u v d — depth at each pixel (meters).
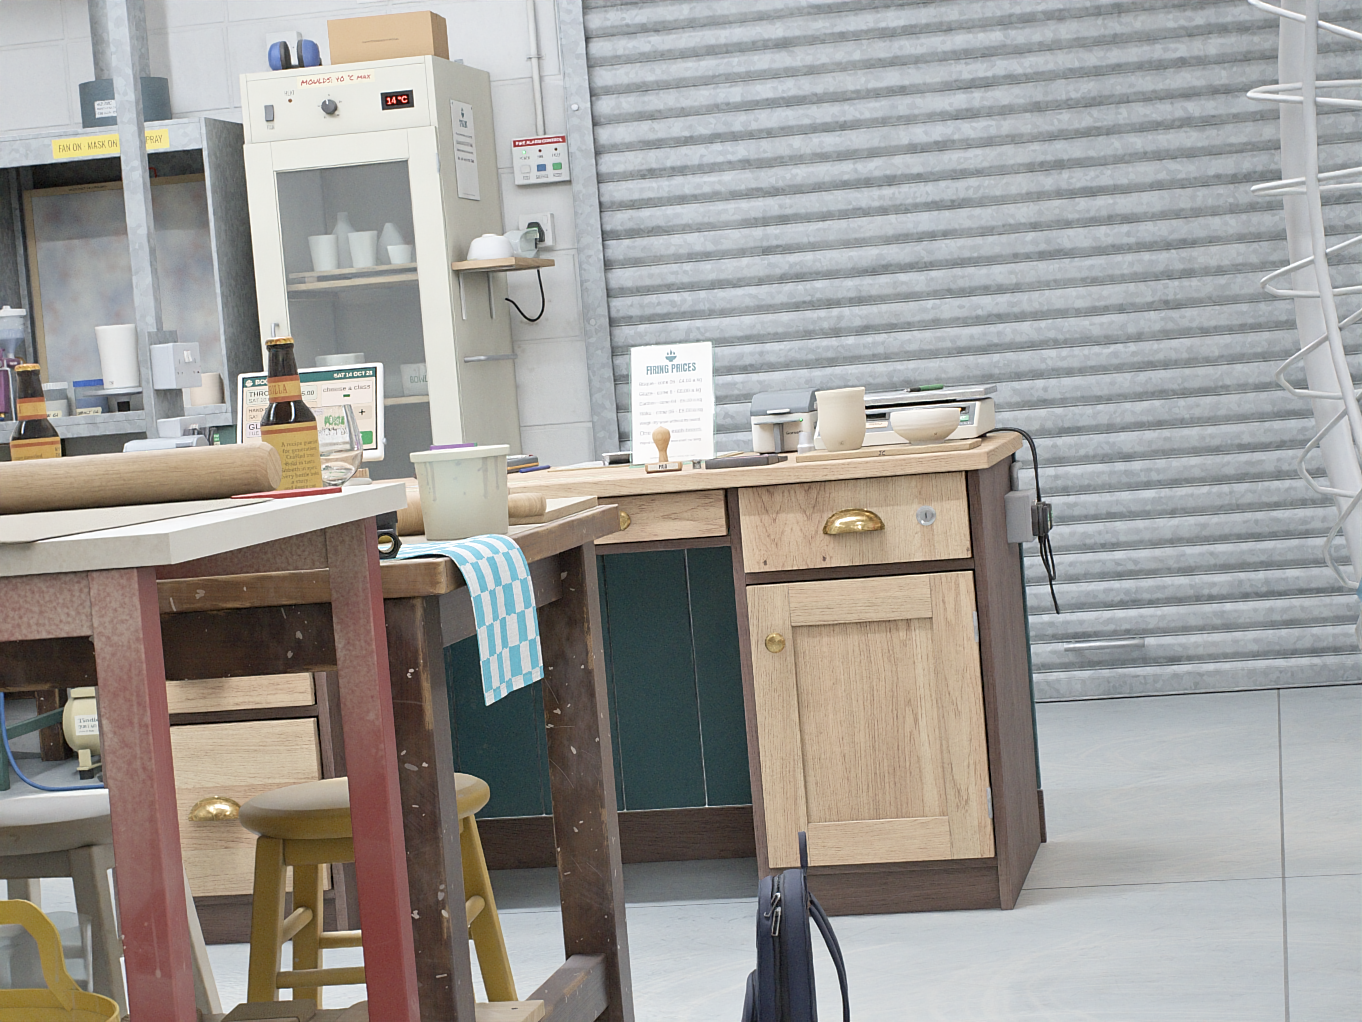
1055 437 7.614
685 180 7.739
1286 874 5.094
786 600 4.996
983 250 7.607
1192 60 7.481
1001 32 7.560
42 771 7.943
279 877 3.528
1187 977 4.375
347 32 7.455
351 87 7.365
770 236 7.707
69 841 3.566
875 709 4.989
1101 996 4.299
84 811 3.645
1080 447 7.596
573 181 7.769
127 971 2.287
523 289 7.895
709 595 5.684
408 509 3.386
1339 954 4.445
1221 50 7.461
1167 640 7.593
